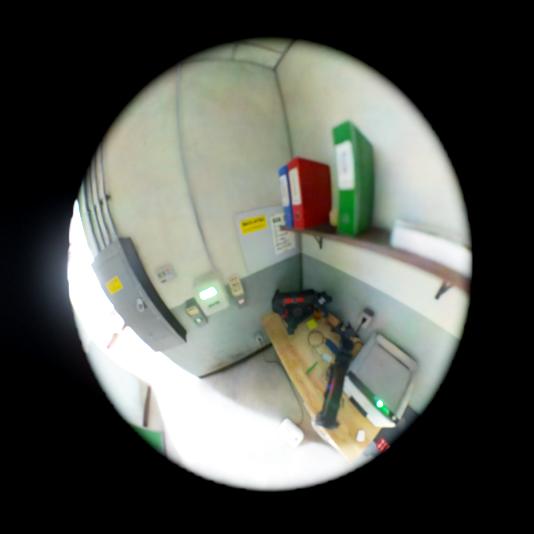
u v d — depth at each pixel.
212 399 0.786
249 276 0.857
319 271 0.880
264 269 0.903
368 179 0.273
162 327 0.511
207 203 0.556
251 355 1.254
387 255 0.197
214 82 0.230
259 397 0.831
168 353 0.680
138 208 0.348
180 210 0.490
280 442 0.419
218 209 0.599
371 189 0.304
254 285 0.908
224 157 0.500
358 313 0.593
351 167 0.225
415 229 0.152
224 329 0.908
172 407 0.570
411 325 0.261
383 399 0.182
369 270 0.471
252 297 0.939
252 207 0.694
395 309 0.349
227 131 0.438
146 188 0.340
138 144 0.207
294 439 0.364
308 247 0.922
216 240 0.655
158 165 0.333
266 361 1.164
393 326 0.359
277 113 0.494
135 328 0.397
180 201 0.474
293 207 0.512
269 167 0.643
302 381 0.498
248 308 0.958
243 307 0.848
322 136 0.413
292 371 0.566
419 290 0.230
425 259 0.118
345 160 0.230
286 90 0.371
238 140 0.490
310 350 0.661
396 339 0.337
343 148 0.215
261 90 0.367
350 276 0.604
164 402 0.581
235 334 0.992
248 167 0.586
